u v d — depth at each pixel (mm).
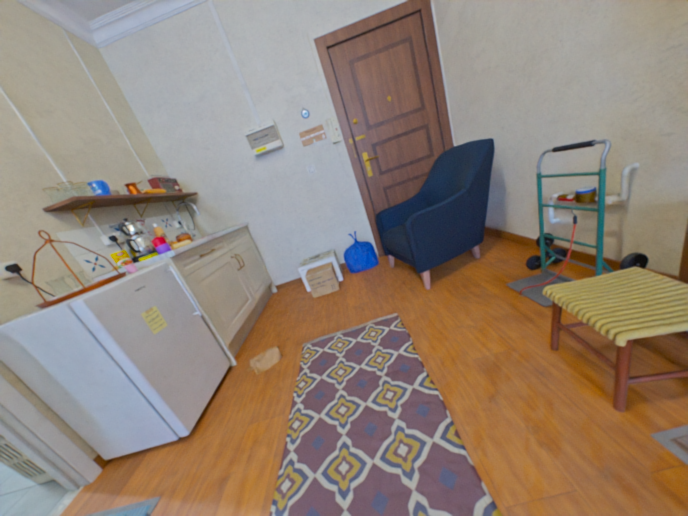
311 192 2465
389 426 898
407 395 990
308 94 2179
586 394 785
